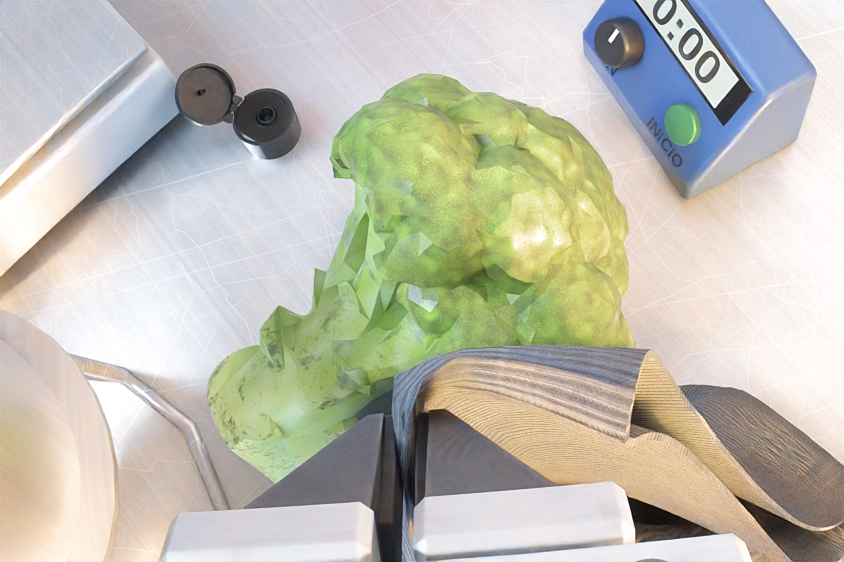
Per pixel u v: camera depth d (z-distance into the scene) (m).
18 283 0.576
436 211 0.419
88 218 0.583
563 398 0.193
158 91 0.558
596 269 0.453
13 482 0.360
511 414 0.241
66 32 0.542
